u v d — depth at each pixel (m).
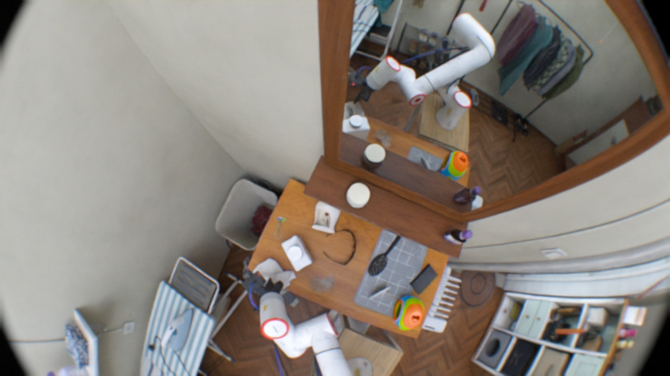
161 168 0.762
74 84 0.256
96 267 0.481
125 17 0.287
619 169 0.131
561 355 0.585
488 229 0.606
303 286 0.880
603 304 0.466
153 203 0.771
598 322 0.444
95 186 0.448
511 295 1.488
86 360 0.252
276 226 0.953
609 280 0.493
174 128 0.755
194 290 0.881
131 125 0.537
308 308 1.645
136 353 0.707
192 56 0.410
